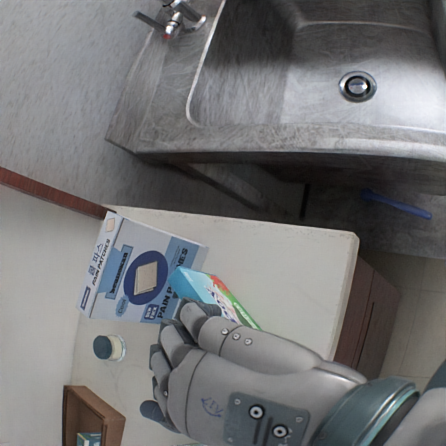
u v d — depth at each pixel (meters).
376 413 0.107
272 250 0.407
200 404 0.162
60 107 0.503
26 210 0.467
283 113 0.762
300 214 1.273
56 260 0.519
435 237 0.902
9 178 0.401
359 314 0.490
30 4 0.375
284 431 0.136
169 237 0.393
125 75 0.600
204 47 0.563
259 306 0.399
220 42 0.587
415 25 0.592
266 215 0.902
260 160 0.486
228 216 0.916
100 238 0.347
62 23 0.454
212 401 0.158
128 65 0.601
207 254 0.453
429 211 0.929
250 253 0.421
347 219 1.073
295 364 0.151
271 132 0.447
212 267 0.445
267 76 0.715
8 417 0.404
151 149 0.558
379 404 0.110
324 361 0.154
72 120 0.527
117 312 0.362
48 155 0.501
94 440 0.422
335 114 0.694
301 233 0.393
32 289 0.483
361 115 0.661
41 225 0.492
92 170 0.576
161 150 0.546
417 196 0.961
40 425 0.466
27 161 0.470
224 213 0.900
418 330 1.025
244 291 0.413
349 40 0.711
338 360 0.430
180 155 0.542
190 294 0.357
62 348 0.532
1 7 0.337
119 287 0.356
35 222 0.482
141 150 0.571
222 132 0.490
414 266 1.095
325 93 0.717
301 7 0.731
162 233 0.384
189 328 0.189
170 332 0.208
